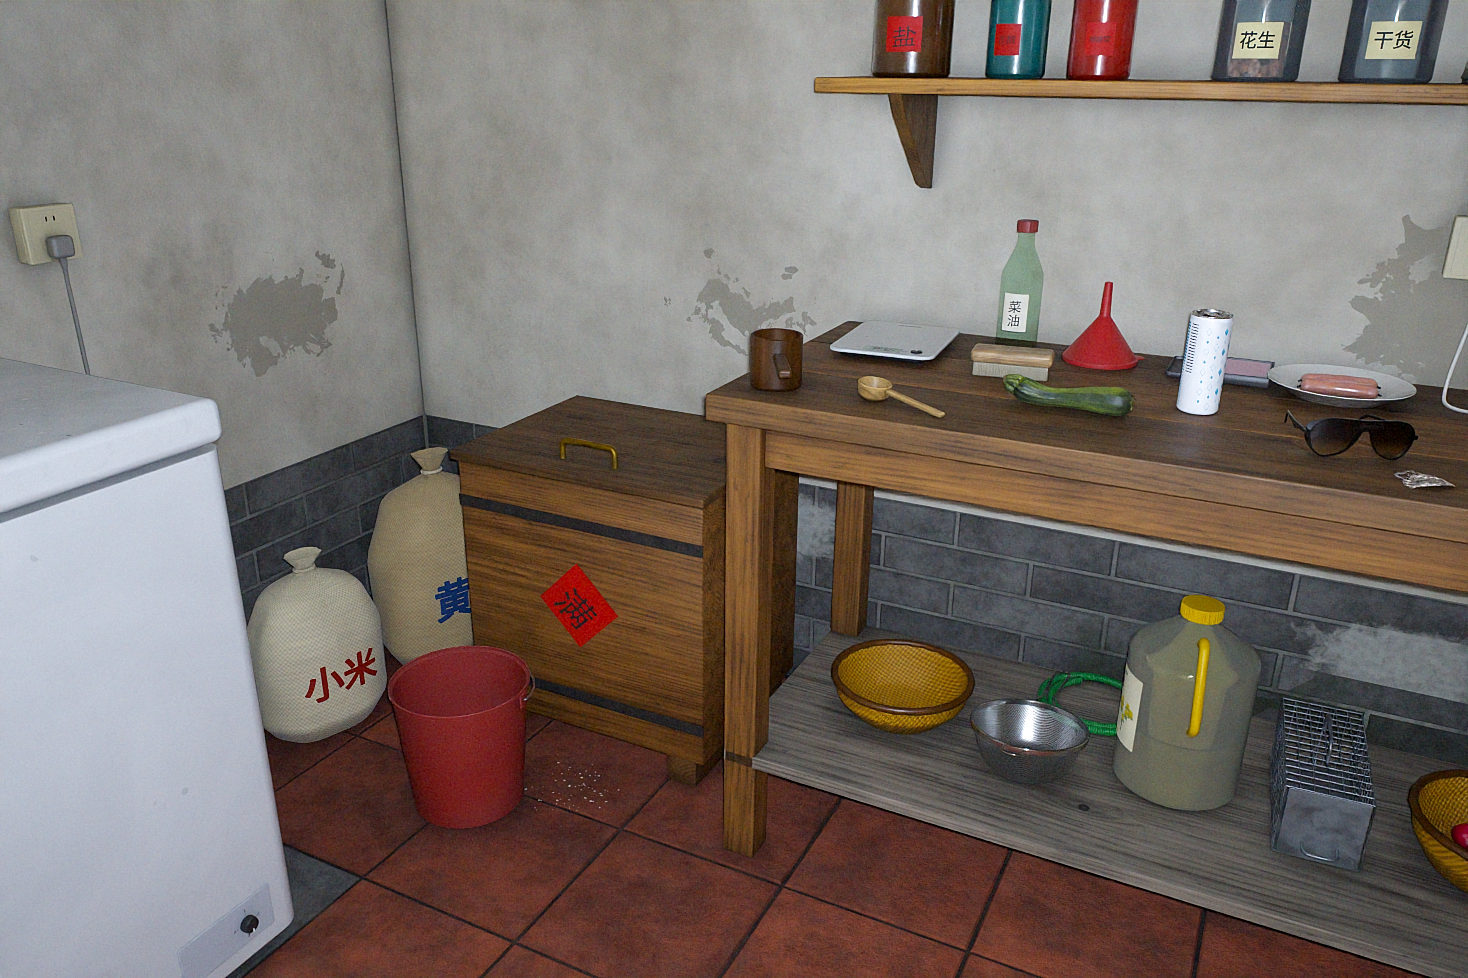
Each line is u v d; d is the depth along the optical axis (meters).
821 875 1.821
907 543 2.176
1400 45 1.433
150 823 1.399
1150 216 1.789
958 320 1.989
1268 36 1.489
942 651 1.955
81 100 1.809
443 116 2.364
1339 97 1.427
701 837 1.909
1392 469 1.305
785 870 1.832
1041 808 1.668
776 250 2.108
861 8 1.895
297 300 2.268
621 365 2.356
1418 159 1.602
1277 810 1.595
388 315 2.504
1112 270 1.842
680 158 2.140
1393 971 1.636
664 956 1.656
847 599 2.146
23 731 1.230
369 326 2.458
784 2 1.952
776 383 1.590
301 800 1.998
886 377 1.673
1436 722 1.830
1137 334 1.855
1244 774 1.751
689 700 1.966
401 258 2.510
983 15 1.809
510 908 1.747
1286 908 1.473
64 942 1.320
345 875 1.815
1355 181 1.645
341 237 2.344
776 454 1.606
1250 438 1.410
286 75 2.152
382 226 2.442
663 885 1.798
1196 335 1.472
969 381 1.655
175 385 2.051
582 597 2.005
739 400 1.563
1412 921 1.452
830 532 2.248
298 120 2.195
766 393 1.589
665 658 1.961
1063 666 2.105
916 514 2.146
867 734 1.849
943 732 1.856
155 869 1.418
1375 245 1.659
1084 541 2.009
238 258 2.126
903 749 1.809
